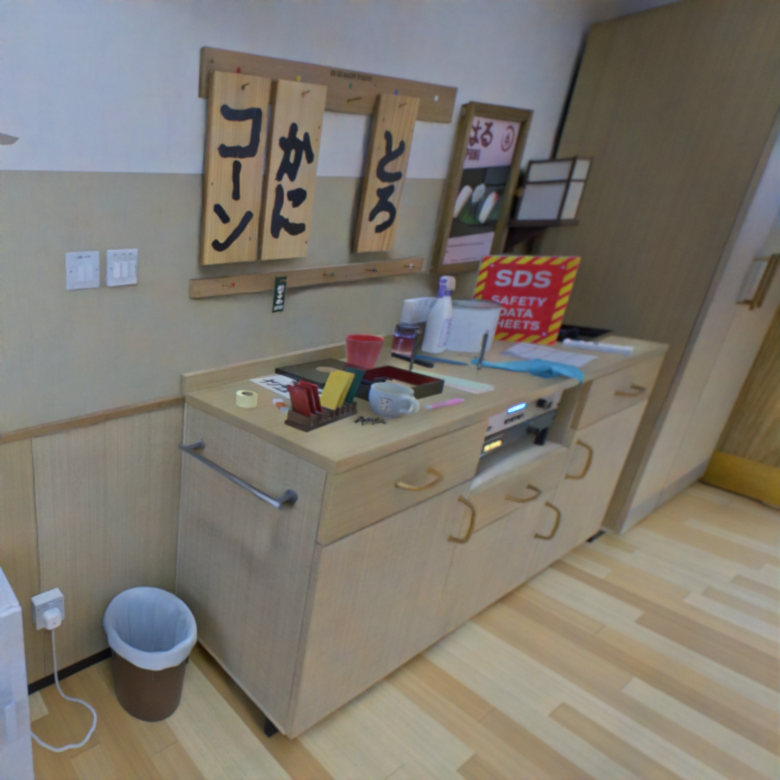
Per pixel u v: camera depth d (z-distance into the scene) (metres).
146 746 1.289
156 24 1.054
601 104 1.766
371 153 1.421
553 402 1.475
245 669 1.324
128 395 1.304
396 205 1.530
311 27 1.239
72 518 1.313
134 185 1.138
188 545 1.471
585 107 1.804
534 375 1.407
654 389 1.768
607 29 1.722
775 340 2.137
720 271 1.592
